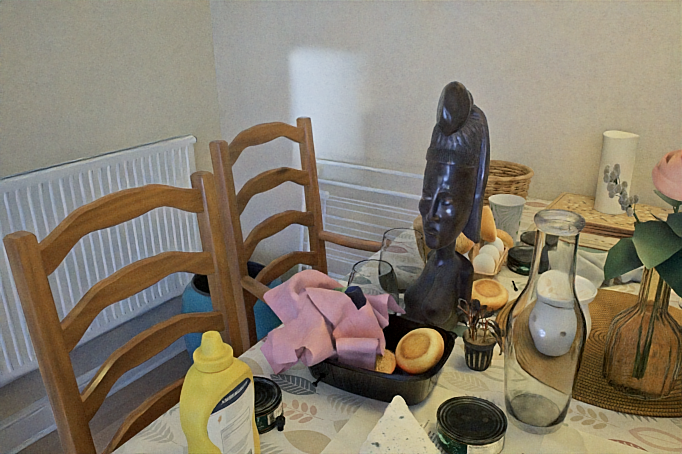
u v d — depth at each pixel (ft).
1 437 5.663
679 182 2.080
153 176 6.415
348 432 2.358
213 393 1.863
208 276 3.661
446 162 2.782
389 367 2.600
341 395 2.592
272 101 6.921
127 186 6.170
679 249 2.074
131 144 6.419
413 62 5.761
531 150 5.370
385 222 6.538
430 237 2.894
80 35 5.670
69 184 5.594
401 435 2.013
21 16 5.155
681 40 4.447
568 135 5.143
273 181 5.025
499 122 5.459
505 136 5.468
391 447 1.959
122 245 6.228
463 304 3.051
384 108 6.103
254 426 2.108
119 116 6.222
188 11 6.748
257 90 6.999
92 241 5.903
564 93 5.054
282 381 2.695
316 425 2.403
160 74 6.577
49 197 5.442
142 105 6.447
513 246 4.157
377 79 6.045
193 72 6.984
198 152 7.292
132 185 6.227
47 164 5.628
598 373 2.688
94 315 2.904
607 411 2.451
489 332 2.763
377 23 5.850
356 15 5.954
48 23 5.377
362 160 6.457
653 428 2.342
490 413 2.306
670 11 4.429
